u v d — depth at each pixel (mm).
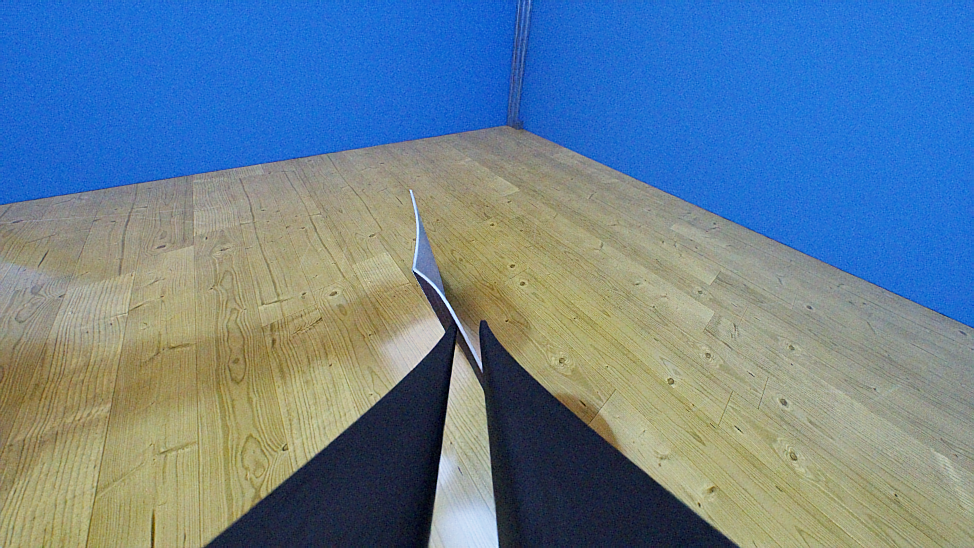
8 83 264
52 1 249
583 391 216
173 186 374
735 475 183
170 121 349
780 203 391
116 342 209
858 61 278
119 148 338
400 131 563
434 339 237
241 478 158
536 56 579
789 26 300
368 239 330
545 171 537
